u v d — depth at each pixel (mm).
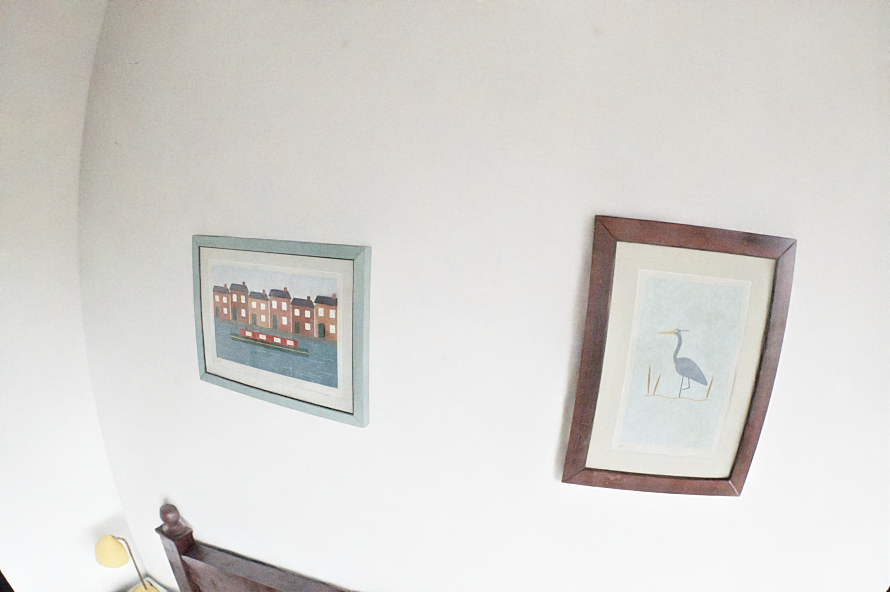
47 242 938
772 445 580
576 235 644
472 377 719
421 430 759
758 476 591
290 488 876
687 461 614
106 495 1126
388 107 703
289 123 763
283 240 782
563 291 660
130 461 1097
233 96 797
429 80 678
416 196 708
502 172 664
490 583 764
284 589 841
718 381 590
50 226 943
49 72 822
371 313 758
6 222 790
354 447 806
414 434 764
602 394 644
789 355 561
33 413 887
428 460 763
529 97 637
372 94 709
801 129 513
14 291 836
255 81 777
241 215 819
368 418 781
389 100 701
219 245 817
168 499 1055
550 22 609
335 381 782
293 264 774
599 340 630
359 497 821
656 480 626
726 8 520
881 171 469
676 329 602
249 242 792
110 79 934
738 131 549
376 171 723
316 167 756
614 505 673
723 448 593
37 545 800
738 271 562
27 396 871
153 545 1157
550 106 629
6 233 795
